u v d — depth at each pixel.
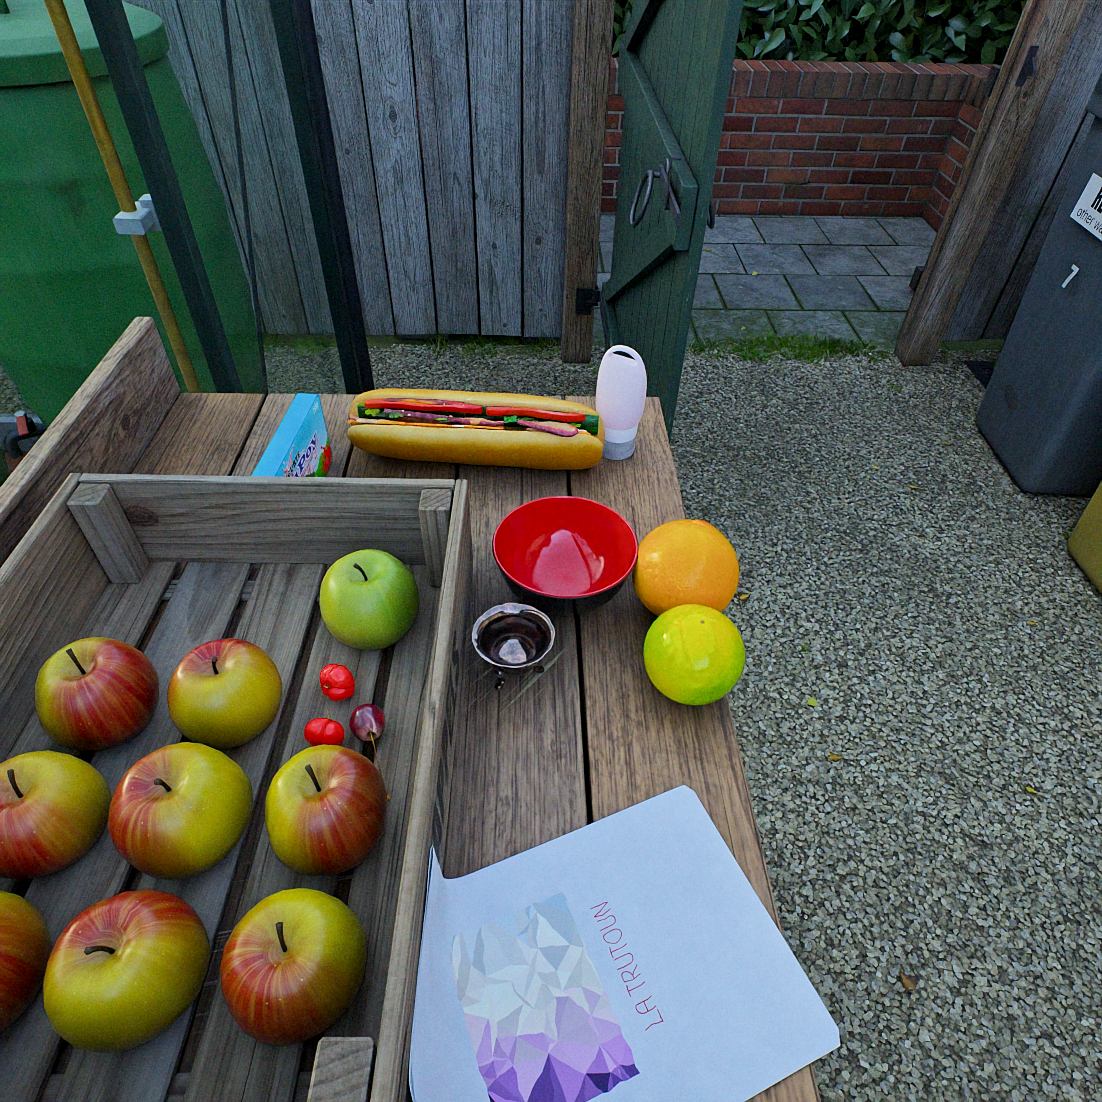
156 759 0.420
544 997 0.407
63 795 0.414
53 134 1.125
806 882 1.327
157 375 0.770
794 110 3.312
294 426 0.650
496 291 2.504
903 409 2.436
